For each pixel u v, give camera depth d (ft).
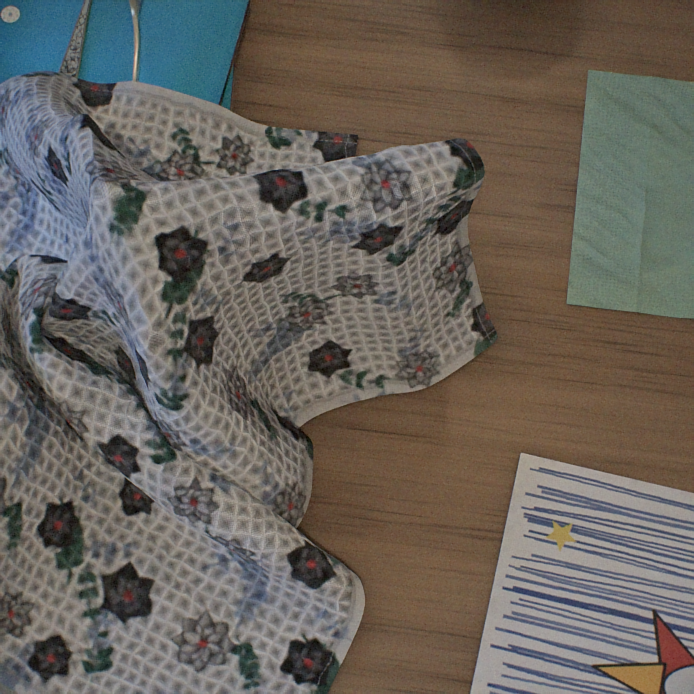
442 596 2.784
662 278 3.008
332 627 2.740
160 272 2.449
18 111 2.910
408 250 2.639
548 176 3.090
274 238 2.508
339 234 2.550
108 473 2.779
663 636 2.759
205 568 2.766
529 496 2.845
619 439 2.893
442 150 2.551
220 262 2.500
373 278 2.673
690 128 3.127
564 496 2.846
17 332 2.743
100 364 2.713
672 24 3.219
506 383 2.931
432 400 2.918
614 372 2.941
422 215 2.574
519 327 2.972
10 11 3.137
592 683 2.728
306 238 2.538
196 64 3.099
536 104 3.148
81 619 2.734
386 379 2.908
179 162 3.019
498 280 3.008
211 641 2.734
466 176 2.550
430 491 2.854
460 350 2.927
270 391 2.844
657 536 2.823
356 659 2.743
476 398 2.920
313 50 3.190
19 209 3.024
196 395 2.557
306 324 2.783
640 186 3.078
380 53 3.189
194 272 2.486
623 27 3.215
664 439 2.893
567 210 3.063
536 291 3.000
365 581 2.793
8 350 2.665
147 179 2.487
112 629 2.735
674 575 2.798
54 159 2.685
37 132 2.762
